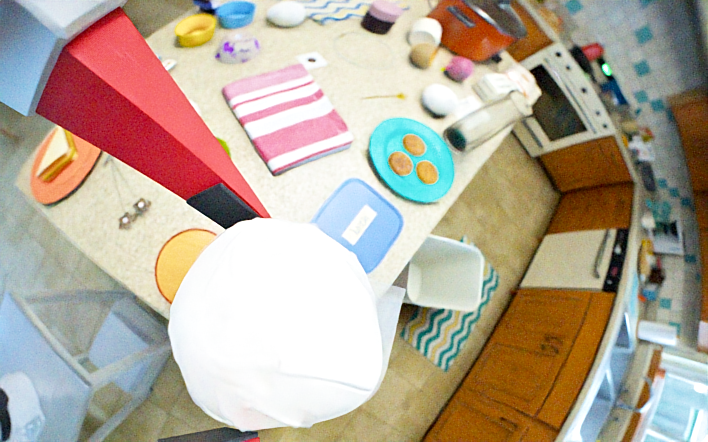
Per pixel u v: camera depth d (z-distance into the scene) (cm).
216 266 6.5
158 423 115.5
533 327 141.8
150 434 114.6
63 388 34.3
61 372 33.6
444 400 178.6
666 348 99.1
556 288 141.5
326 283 6.9
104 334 78.0
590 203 139.6
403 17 30.5
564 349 116.7
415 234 47.5
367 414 158.9
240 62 25.9
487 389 146.9
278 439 142.2
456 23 26.4
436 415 179.1
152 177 5.5
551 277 147.2
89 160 20.9
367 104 37.4
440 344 166.1
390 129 39.2
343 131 36.0
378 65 34.9
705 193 57.4
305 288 6.6
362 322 7.7
